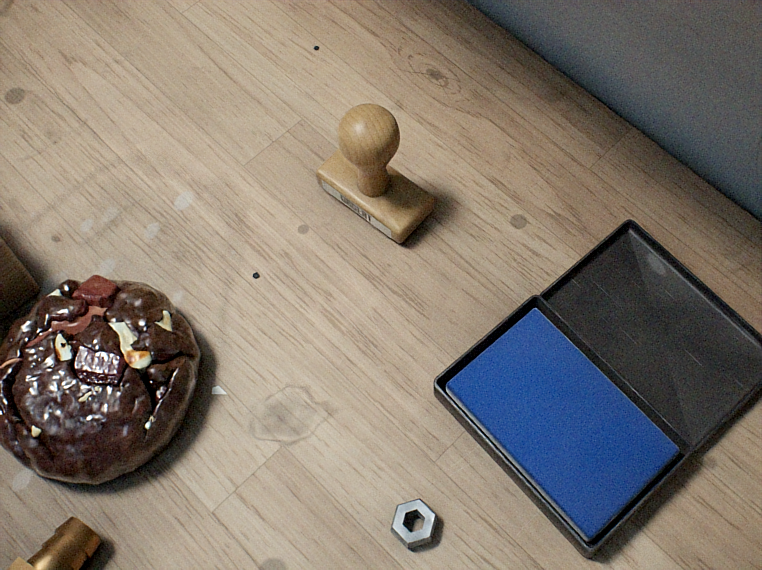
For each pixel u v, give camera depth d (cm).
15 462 49.2
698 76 54.2
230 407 50.7
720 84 53.3
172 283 53.9
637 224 55.1
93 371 47.2
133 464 47.6
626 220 55.2
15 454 47.2
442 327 53.0
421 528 48.0
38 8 62.8
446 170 57.6
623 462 48.2
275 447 49.7
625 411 49.5
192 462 49.3
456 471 49.3
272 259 54.7
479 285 54.2
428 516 47.3
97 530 47.7
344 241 55.3
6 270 50.3
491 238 55.5
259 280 54.1
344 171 55.4
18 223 55.5
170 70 60.7
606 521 46.9
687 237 55.8
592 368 50.5
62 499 48.4
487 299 53.8
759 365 51.9
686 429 50.2
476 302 53.7
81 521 46.1
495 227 55.9
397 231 53.8
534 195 56.9
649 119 60.0
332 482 49.0
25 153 57.7
